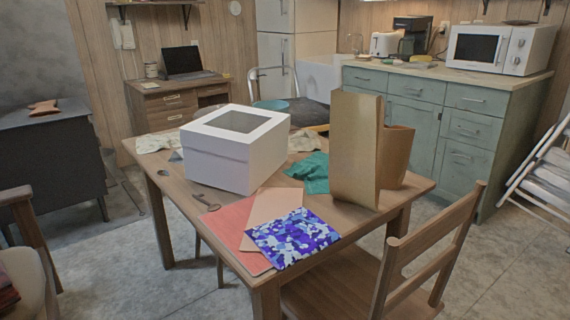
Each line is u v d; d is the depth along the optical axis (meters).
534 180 2.112
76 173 2.034
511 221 2.185
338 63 3.337
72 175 2.024
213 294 1.675
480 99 1.912
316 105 2.475
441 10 2.537
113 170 2.762
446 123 2.111
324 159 1.332
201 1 2.783
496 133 1.893
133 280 1.771
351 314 1.014
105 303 1.636
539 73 2.012
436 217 0.735
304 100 2.609
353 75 2.606
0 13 2.215
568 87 2.060
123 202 2.477
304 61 2.983
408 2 2.726
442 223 0.751
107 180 2.280
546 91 2.151
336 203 1.040
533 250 1.928
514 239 2.020
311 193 1.094
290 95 3.244
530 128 2.183
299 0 2.965
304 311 1.027
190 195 1.100
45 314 1.222
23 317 1.127
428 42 2.557
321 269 1.189
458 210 0.786
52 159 1.934
